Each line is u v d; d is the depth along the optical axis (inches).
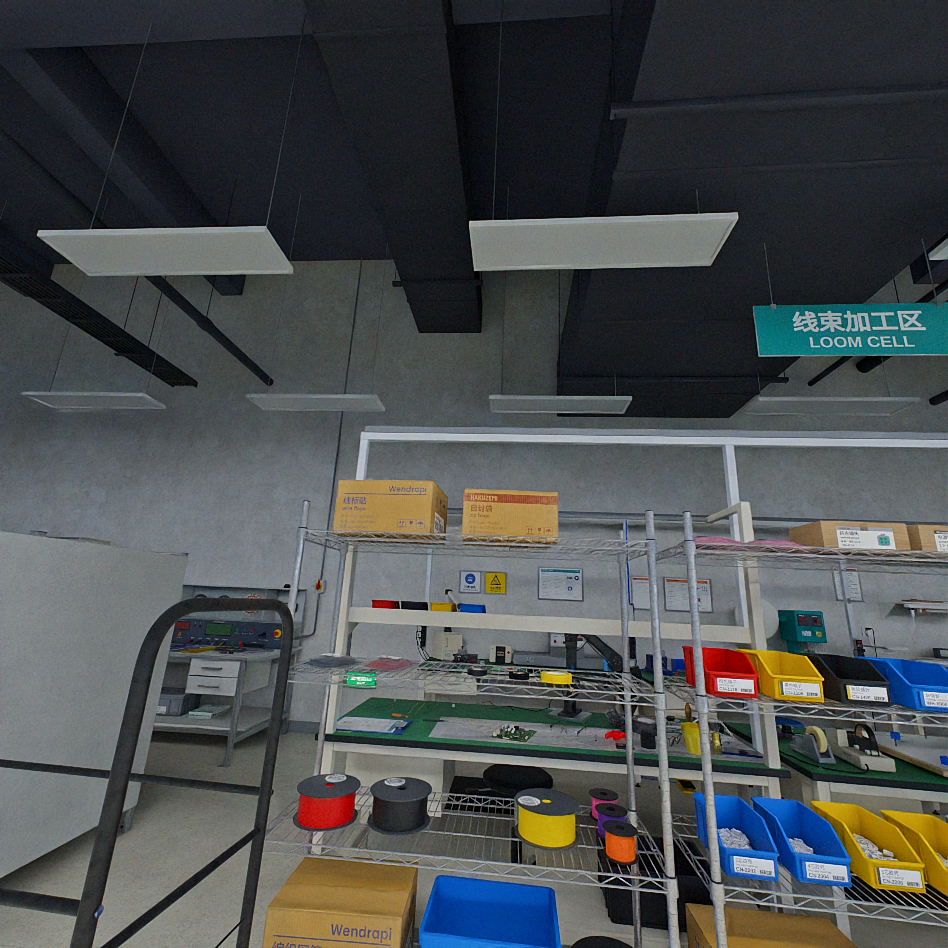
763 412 160.03
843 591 163.23
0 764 52.07
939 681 56.32
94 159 163.13
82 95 148.01
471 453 201.01
